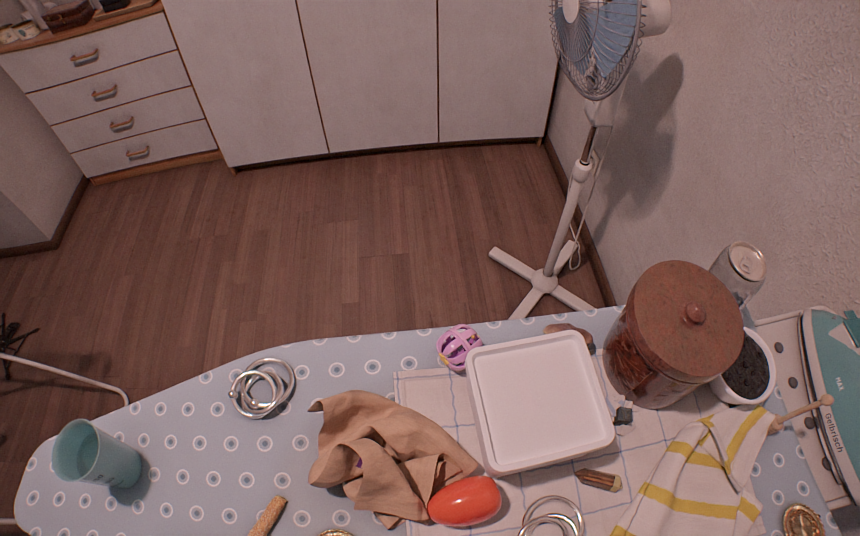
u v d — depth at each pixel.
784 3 0.532
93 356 1.403
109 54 1.396
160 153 1.887
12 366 1.361
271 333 1.468
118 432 0.412
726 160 0.781
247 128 1.707
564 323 0.461
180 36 1.297
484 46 1.522
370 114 1.740
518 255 1.634
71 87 1.465
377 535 0.365
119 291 1.578
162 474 0.389
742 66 0.664
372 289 1.563
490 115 1.802
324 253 1.660
